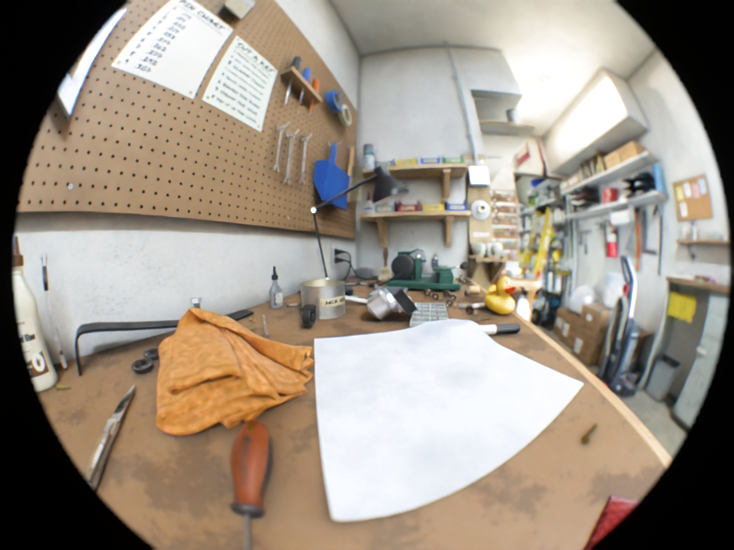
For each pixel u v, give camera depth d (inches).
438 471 3.10
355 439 4.46
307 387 7.02
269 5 8.78
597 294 52.97
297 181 23.99
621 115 16.53
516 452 2.96
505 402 5.20
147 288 8.06
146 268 8.03
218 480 1.98
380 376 8.01
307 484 2.73
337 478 2.98
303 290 16.16
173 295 10.18
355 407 5.97
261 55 12.58
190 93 7.60
